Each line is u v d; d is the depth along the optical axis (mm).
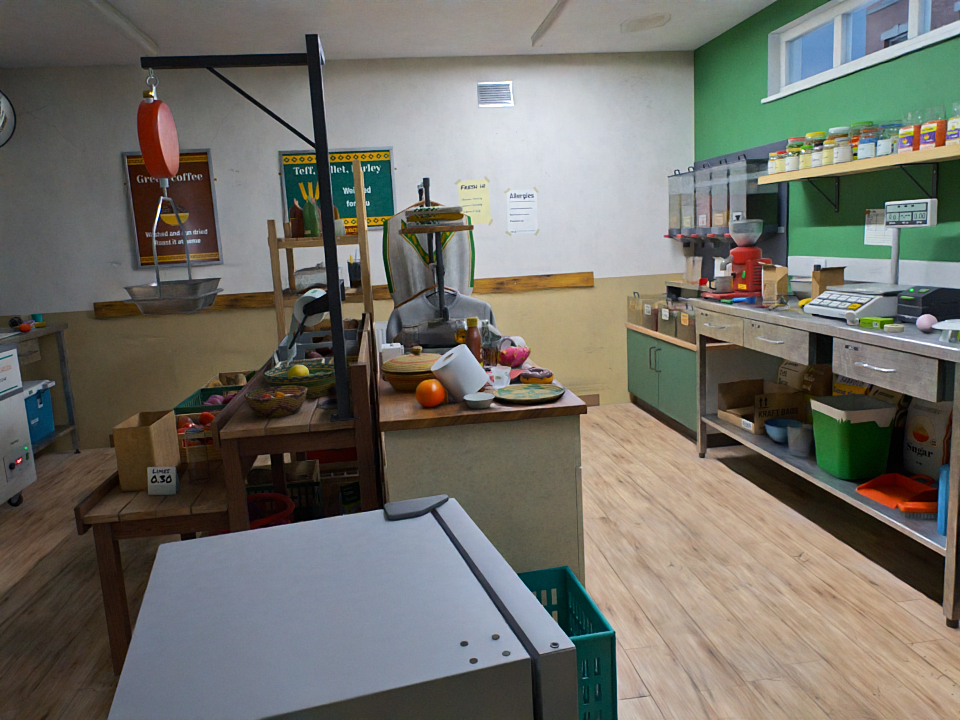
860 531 3018
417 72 4874
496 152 5022
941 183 2956
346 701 695
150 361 4933
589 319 5290
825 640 2257
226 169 4810
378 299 5070
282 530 1114
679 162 5200
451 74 4904
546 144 5058
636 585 2668
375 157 4916
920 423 2906
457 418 1924
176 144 2107
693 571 2751
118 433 2112
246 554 1034
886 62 3216
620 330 5334
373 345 3433
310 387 2290
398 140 4924
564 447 1991
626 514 3330
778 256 4176
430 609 854
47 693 2205
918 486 2734
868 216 3408
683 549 2941
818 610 2431
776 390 3867
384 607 864
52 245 4742
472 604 860
